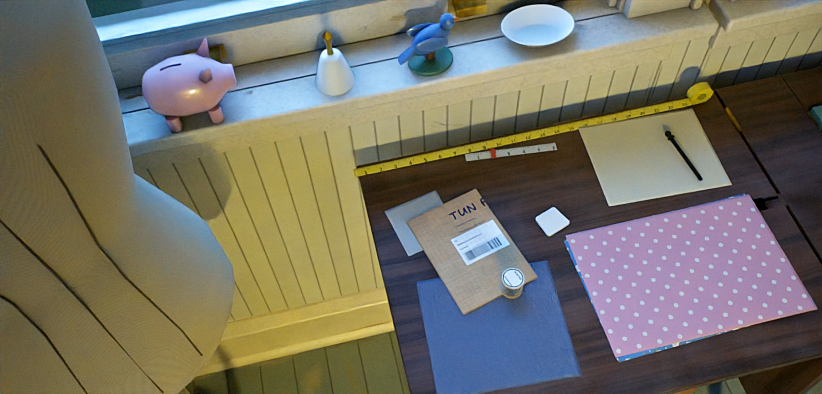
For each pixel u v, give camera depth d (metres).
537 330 1.039
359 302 1.711
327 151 1.252
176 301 0.869
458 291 1.075
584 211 1.144
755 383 1.367
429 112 1.227
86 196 0.675
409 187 1.187
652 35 1.098
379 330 1.834
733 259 1.083
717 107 1.242
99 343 0.808
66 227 0.675
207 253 0.924
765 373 1.324
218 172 1.233
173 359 0.904
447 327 1.049
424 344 1.037
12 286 0.684
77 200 0.666
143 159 1.139
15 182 0.587
